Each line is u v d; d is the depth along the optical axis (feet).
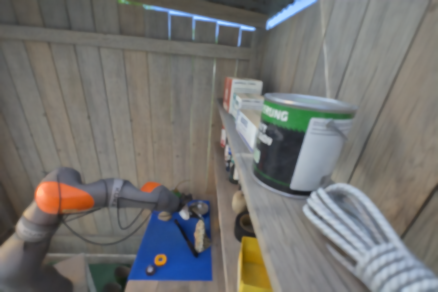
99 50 3.891
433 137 0.948
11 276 2.527
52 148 4.730
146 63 4.010
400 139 1.105
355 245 0.644
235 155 1.542
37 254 2.779
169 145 4.841
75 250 6.309
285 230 0.851
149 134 4.689
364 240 0.650
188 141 4.817
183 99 4.364
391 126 1.161
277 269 0.680
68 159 4.879
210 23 3.757
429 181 0.955
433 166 0.942
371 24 1.340
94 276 5.771
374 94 1.288
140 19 3.677
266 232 0.832
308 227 0.879
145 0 3.408
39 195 2.230
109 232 6.032
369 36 1.352
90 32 3.636
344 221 0.713
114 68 4.023
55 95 4.200
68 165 4.952
